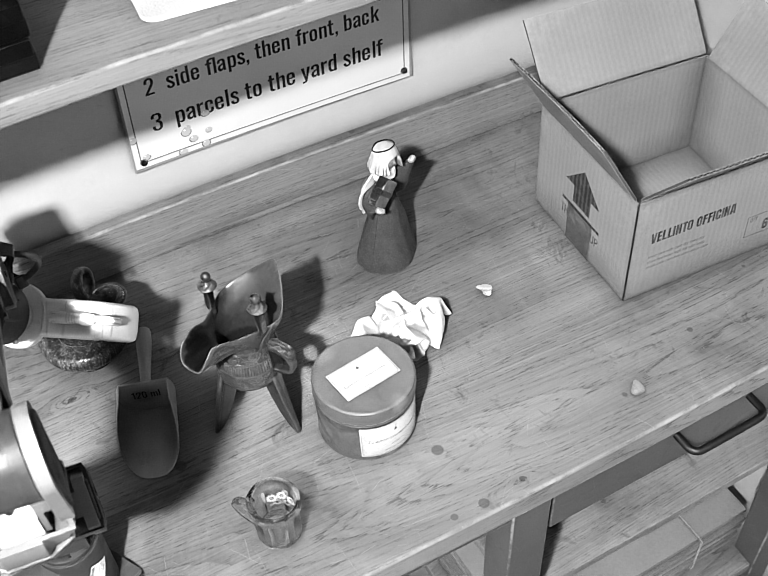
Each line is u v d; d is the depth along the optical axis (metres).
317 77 1.228
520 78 1.374
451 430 1.078
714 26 1.431
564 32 1.196
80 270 1.142
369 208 1.154
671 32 1.240
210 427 1.091
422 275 1.230
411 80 1.311
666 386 1.105
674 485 1.464
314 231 1.288
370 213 1.167
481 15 1.296
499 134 1.404
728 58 1.237
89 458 1.068
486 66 1.358
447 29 1.285
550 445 1.060
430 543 0.990
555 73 1.199
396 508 1.017
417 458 1.056
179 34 0.803
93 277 1.165
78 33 0.813
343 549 0.988
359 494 1.029
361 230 1.286
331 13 0.849
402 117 1.323
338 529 1.003
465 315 1.185
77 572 0.899
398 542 0.991
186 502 1.029
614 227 1.146
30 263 1.175
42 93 0.764
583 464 1.044
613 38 1.217
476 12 1.289
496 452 1.057
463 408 1.097
